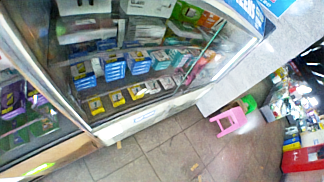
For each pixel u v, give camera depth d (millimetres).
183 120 1545
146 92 598
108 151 1003
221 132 1608
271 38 672
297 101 2041
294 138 2684
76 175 775
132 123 811
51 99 215
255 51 827
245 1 323
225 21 347
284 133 3342
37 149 340
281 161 2421
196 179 1279
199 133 1573
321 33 388
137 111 697
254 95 3090
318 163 1471
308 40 474
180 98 952
